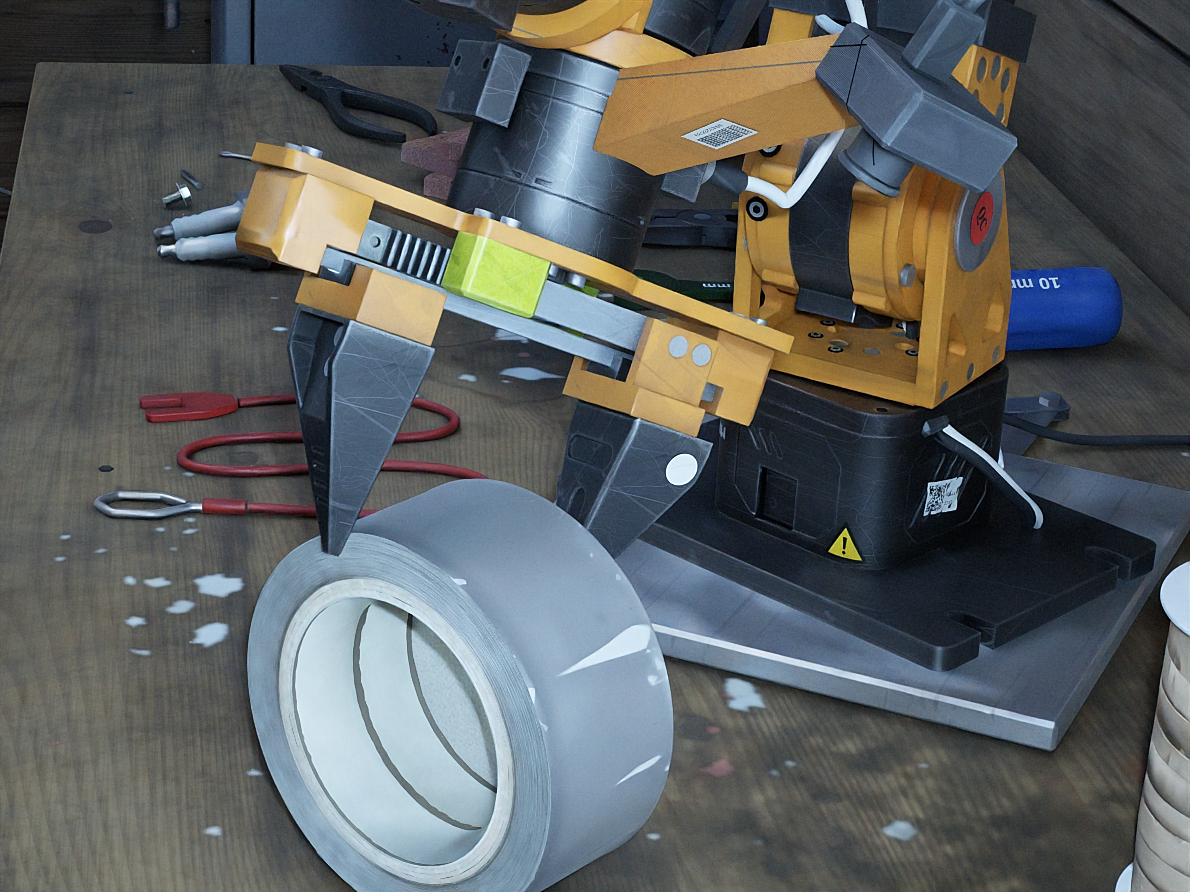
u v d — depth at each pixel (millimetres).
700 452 722
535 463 1027
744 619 882
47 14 3078
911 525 905
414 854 717
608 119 687
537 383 1106
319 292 693
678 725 836
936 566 907
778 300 930
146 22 3099
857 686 849
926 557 913
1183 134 1265
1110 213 1366
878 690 846
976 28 606
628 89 683
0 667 849
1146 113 1313
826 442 895
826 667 853
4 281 1188
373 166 1382
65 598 897
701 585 904
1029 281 1159
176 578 916
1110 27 1363
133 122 1435
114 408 1056
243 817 771
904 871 763
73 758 798
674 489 724
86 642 868
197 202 1310
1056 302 1160
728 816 786
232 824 767
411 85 1536
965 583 895
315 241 661
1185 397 1131
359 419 676
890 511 895
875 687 846
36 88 1489
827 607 880
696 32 702
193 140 1409
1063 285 1160
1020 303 1158
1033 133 1488
